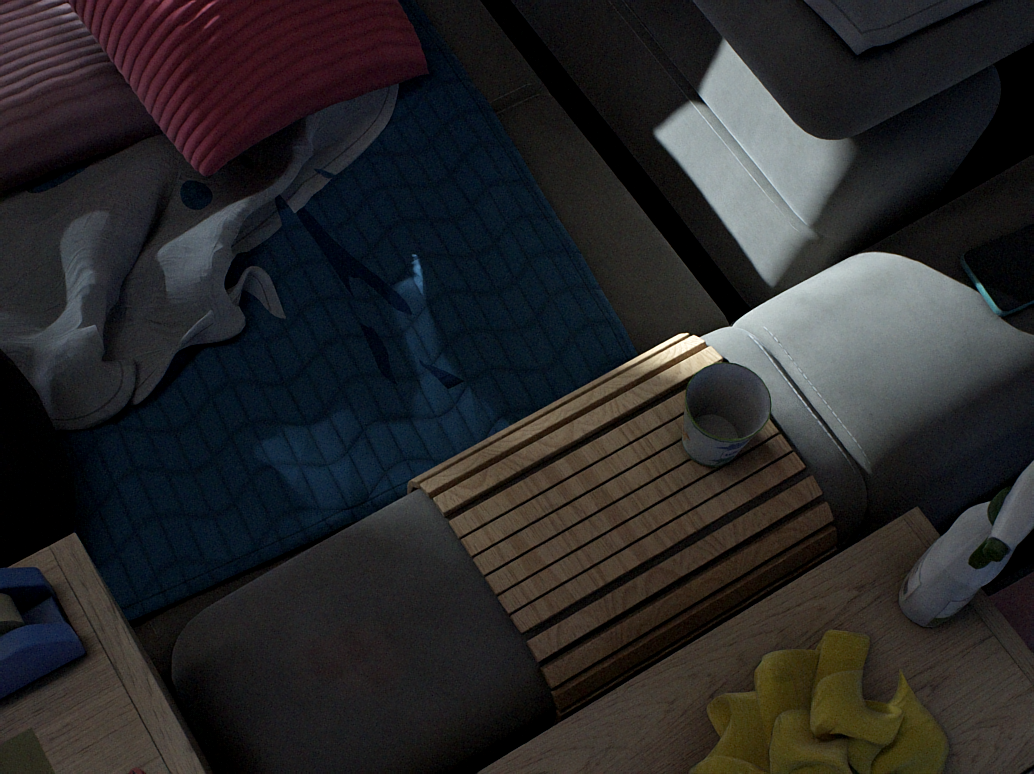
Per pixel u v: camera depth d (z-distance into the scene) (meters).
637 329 1.460
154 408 1.389
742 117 1.402
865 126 1.194
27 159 1.421
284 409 1.392
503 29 1.757
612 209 1.518
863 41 1.135
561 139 1.553
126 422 1.382
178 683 1.206
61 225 1.391
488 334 1.432
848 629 1.194
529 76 1.593
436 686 1.177
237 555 1.336
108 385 1.344
